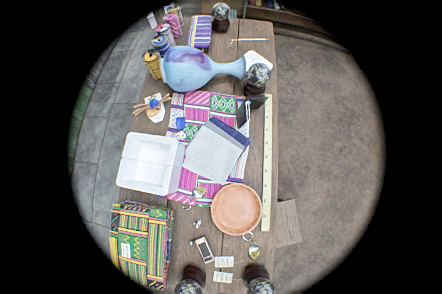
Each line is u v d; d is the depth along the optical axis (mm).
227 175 454
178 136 494
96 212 1149
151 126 505
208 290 397
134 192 457
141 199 453
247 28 613
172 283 399
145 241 365
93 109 1358
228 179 471
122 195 454
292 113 1374
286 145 1307
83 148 1268
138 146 447
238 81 547
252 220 437
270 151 487
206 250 412
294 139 1320
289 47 1555
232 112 519
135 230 370
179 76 414
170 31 506
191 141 475
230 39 594
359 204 1201
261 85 448
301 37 1570
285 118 1361
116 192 1194
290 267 1090
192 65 407
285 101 1399
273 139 502
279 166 1267
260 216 423
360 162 1286
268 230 436
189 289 305
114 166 1241
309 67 1500
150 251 360
